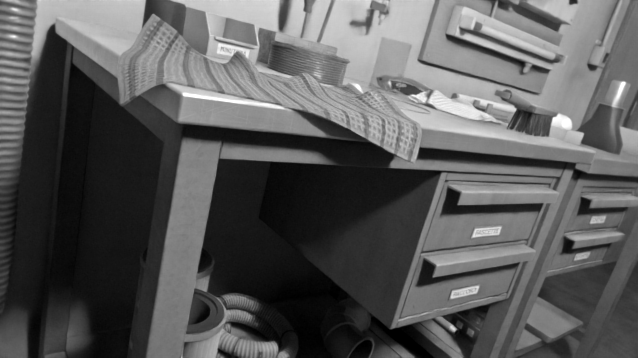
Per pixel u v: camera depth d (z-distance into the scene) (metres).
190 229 0.517
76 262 1.091
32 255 1.027
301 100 0.572
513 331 1.264
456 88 1.671
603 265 3.298
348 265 0.932
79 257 1.091
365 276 0.895
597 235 1.331
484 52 1.659
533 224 1.037
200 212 0.517
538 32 1.807
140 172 1.103
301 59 0.899
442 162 0.748
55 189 0.947
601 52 2.110
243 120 0.481
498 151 0.786
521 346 1.581
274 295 1.512
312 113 0.519
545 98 2.053
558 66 2.020
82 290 1.124
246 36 0.957
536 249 1.074
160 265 0.513
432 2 1.453
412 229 0.809
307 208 1.035
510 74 1.799
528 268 1.086
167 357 0.563
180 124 0.475
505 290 1.076
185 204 0.502
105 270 1.140
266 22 1.152
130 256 1.165
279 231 1.117
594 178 1.204
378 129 0.585
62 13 0.899
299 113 0.519
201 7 1.047
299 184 1.059
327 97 0.671
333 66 0.921
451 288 0.925
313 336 1.343
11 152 0.671
